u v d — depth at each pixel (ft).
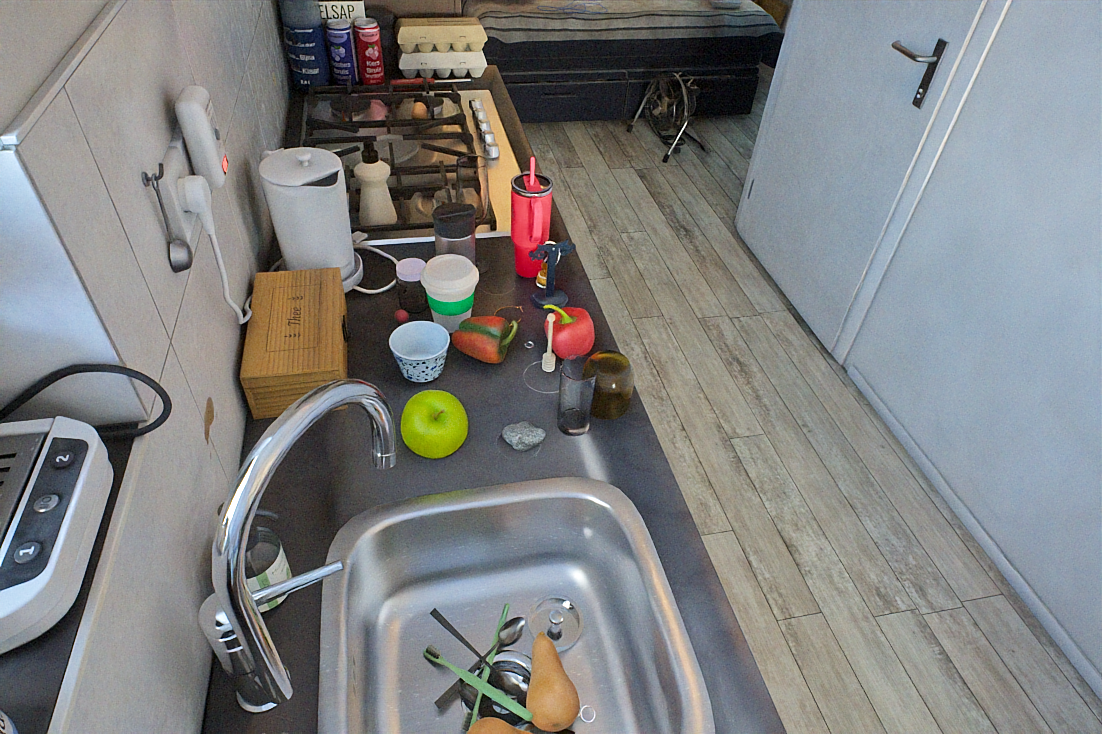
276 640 2.544
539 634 3.064
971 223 6.380
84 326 1.863
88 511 1.767
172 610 2.164
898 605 6.131
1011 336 6.087
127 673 1.818
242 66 4.168
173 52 2.809
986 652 5.858
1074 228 5.429
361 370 3.615
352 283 4.098
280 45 5.886
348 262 4.061
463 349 3.601
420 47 6.404
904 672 5.690
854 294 7.989
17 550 1.597
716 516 6.727
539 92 12.536
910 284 7.218
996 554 6.462
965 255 6.484
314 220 3.727
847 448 7.474
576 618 3.238
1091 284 5.343
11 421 2.018
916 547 6.589
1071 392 5.595
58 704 1.520
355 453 3.206
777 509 6.827
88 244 1.854
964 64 6.233
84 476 1.773
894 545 6.592
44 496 1.707
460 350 3.631
